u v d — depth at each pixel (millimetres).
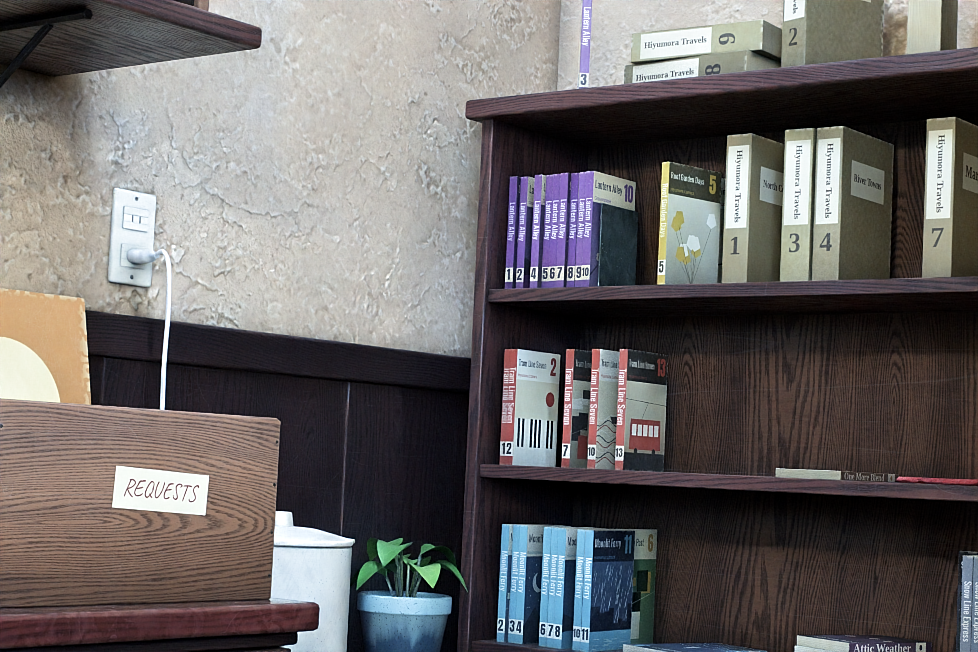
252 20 2567
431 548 2567
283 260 2612
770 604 2780
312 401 2646
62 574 1746
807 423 2769
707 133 2882
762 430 2814
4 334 2069
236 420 1919
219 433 1901
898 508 2670
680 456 2897
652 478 2628
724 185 2783
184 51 2104
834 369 2750
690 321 2907
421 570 2509
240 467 1923
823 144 2550
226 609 1839
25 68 2240
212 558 1891
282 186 2611
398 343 2809
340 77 2710
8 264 2234
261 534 1945
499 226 2859
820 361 2765
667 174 2659
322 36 2680
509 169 2881
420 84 2855
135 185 2395
